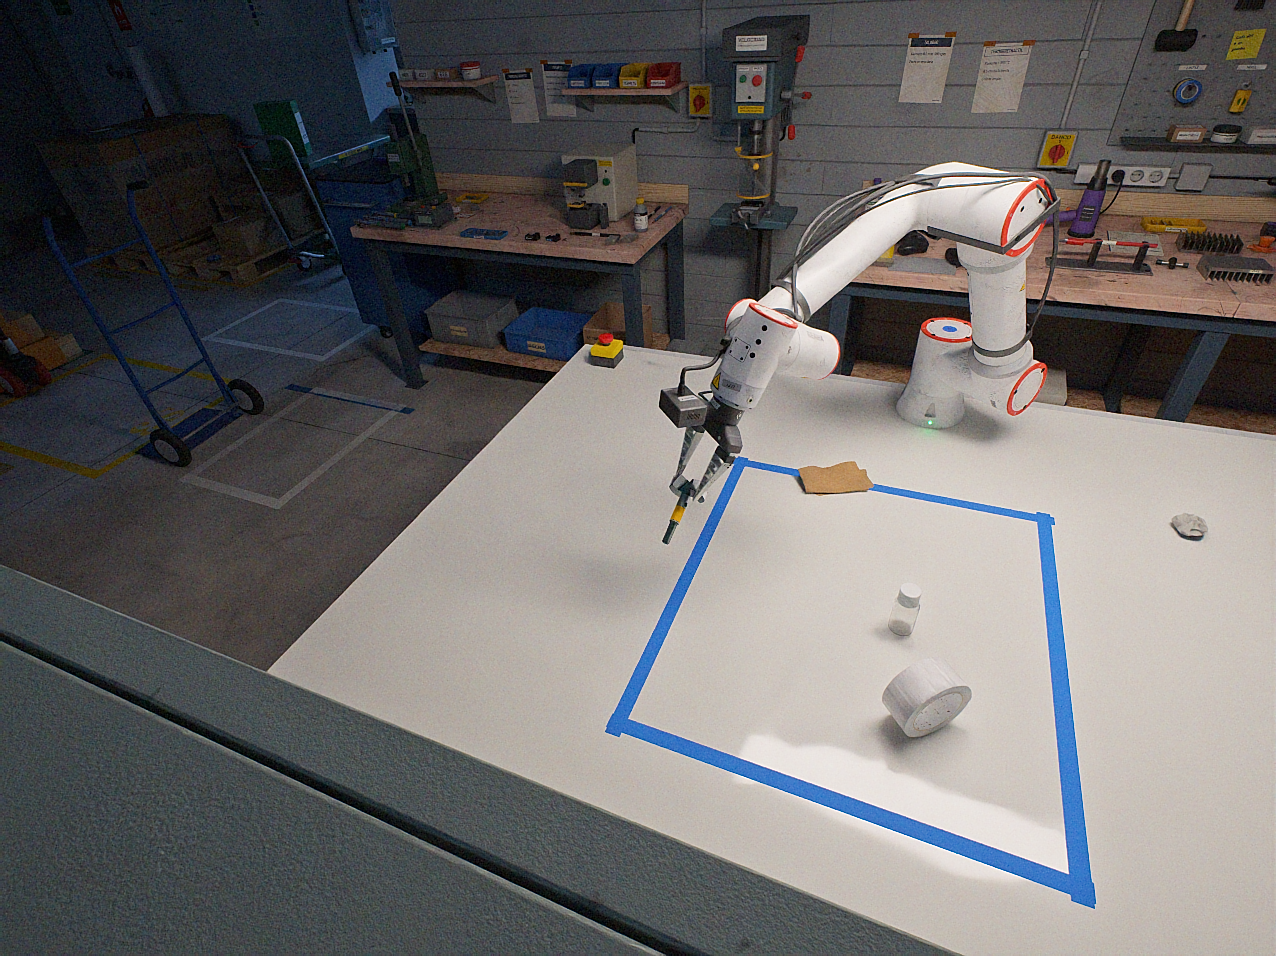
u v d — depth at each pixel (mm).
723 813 869
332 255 4757
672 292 3189
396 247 3009
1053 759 899
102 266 5422
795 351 986
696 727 968
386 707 1025
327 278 4899
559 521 1343
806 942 119
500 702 1020
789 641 1078
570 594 1186
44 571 2560
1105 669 1003
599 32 2725
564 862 132
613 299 3448
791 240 2916
